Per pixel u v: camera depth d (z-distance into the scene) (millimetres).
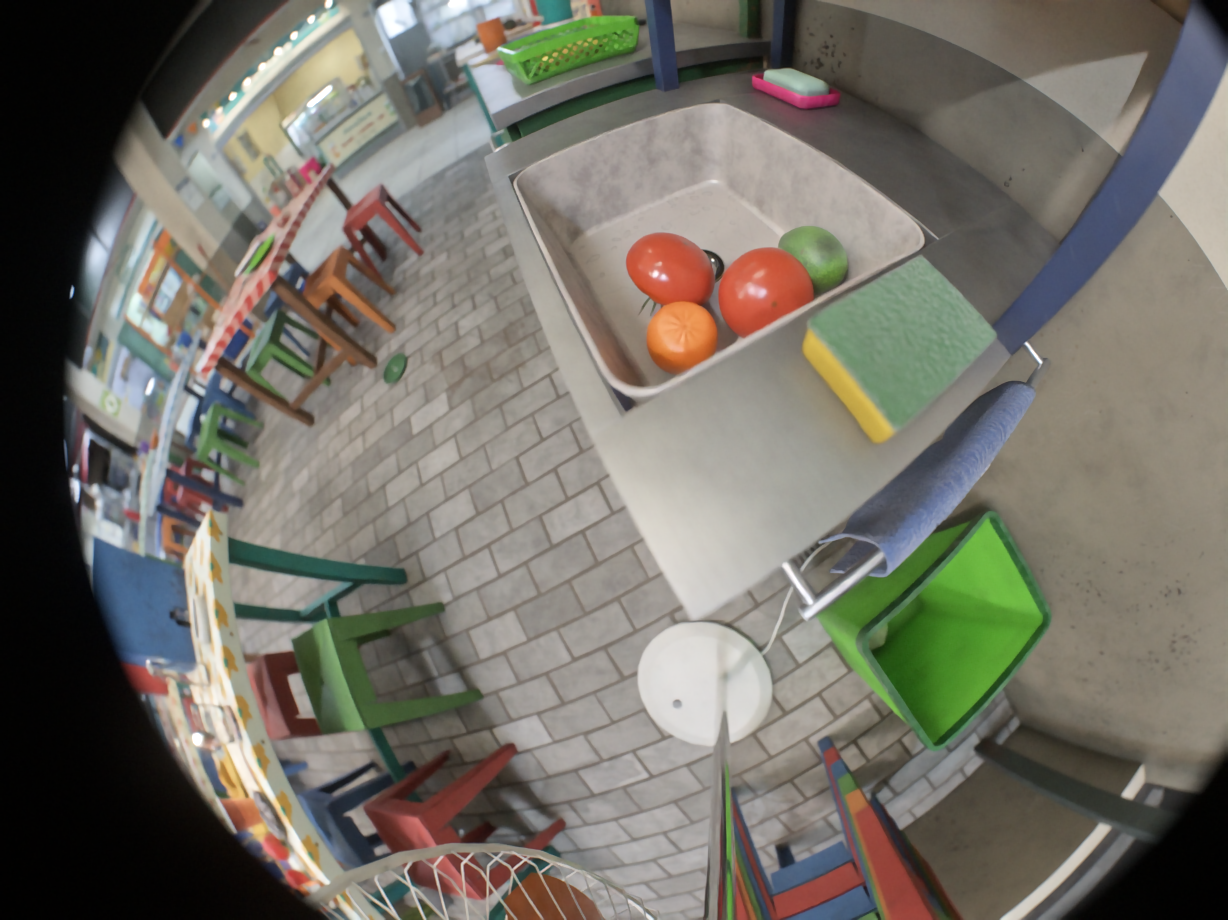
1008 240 237
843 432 174
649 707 701
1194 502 122
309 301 901
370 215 1184
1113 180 69
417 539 921
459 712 676
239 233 2170
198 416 802
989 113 229
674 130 365
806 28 341
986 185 277
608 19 388
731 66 436
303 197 844
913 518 210
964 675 419
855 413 170
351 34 2088
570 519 950
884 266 222
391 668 711
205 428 682
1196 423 120
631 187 397
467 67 826
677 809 563
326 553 876
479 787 426
